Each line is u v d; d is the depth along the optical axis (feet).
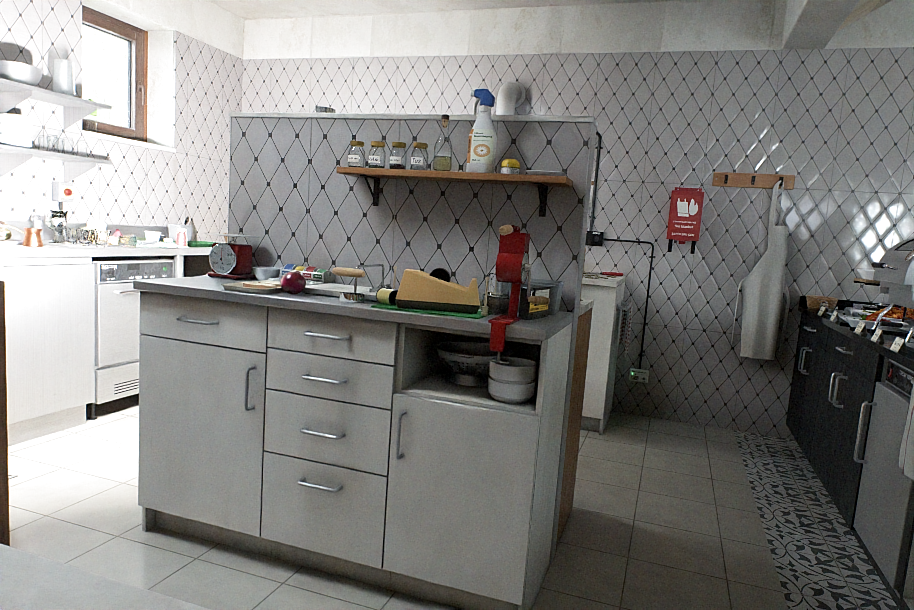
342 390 6.071
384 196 7.256
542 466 5.877
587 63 13.177
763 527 8.462
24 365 9.209
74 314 9.891
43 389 9.533
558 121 6.526
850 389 8.556
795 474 10.605
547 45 13.443
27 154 10.250
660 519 8.475
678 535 8.044
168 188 14.002
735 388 12.863
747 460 11.138
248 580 6.354
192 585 6.199
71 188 11.557
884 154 11.642
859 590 7.028
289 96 15.515
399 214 7.218
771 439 12.506
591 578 6.866
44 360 9.497
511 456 5.582
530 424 5.497
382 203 7.273
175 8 13.694
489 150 6.482
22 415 9.263
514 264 5.461
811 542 8.122
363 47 14.810
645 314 13.236
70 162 11.518
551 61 13.410
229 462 6.594
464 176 6.476
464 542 5.811
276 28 15.495
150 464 6.947
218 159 15.395
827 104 11.857
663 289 13.127
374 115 7.177
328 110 7.489
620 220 13.271
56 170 11.465
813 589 6.977
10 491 7.901
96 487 8.190
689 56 12.539
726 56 12.327
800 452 11.814
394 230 7.257
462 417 5.697
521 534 5.623
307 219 7.611
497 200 6.832
